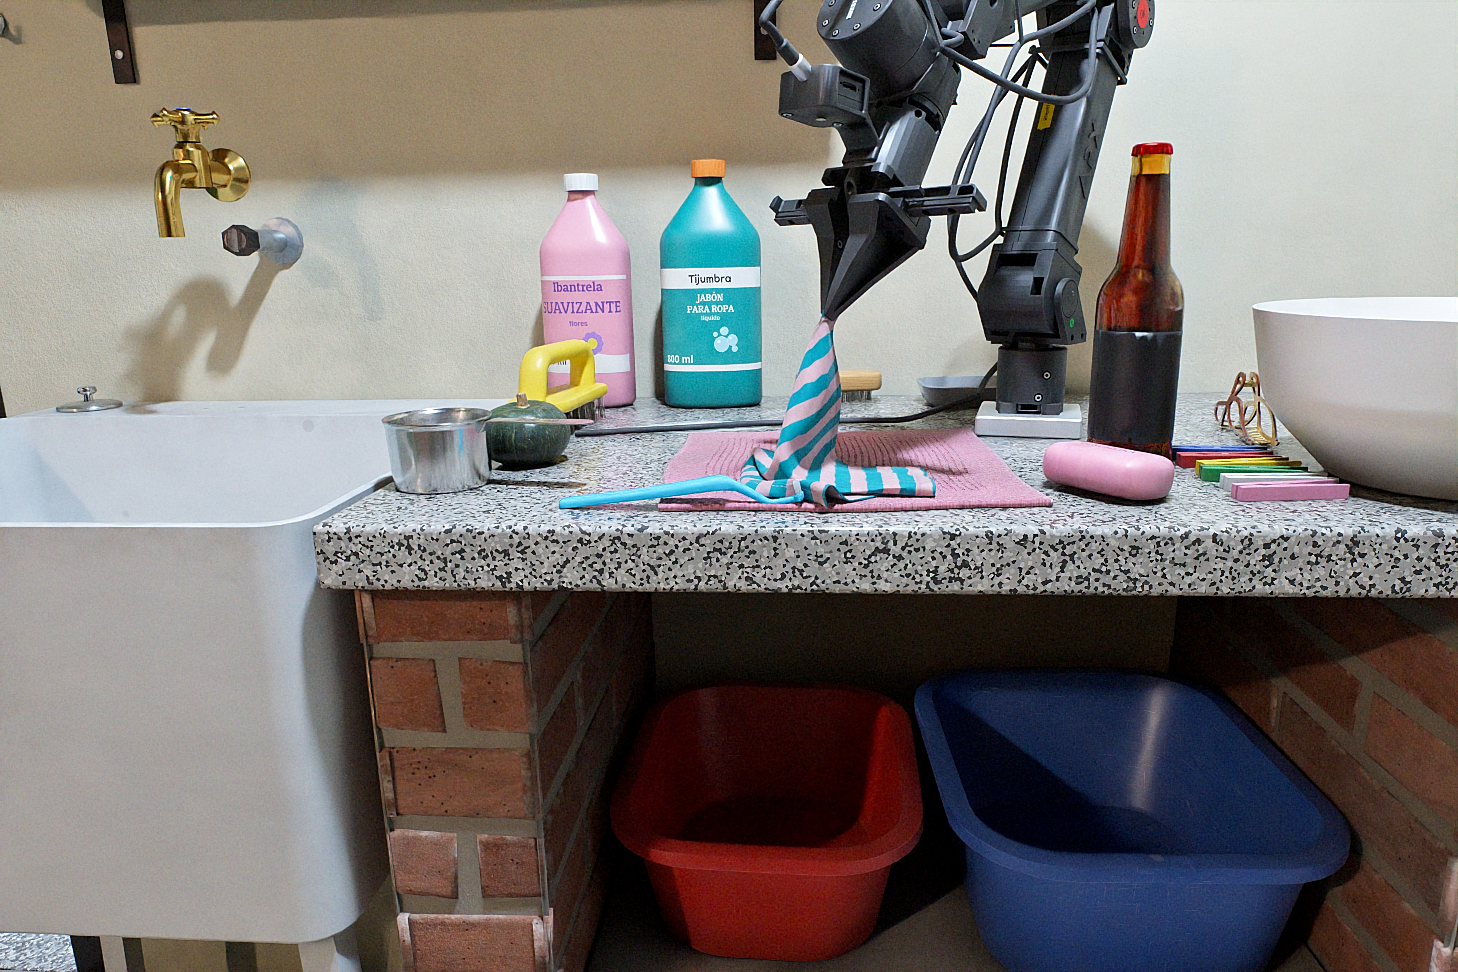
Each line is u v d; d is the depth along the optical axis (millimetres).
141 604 651
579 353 959
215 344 1181
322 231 1137
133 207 1148
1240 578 584
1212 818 951
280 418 1071
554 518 629
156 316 1178
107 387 1206
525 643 669
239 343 1178
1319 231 1052
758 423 932
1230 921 760
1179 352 702
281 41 1089
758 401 1066
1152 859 733
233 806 695
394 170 1114
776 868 777
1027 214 846
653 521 617
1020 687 1056
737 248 1013
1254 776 888
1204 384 1100
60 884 729
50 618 659
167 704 673
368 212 1128
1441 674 673
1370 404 603
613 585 617
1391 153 1028
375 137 1106
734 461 770
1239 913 756
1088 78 737
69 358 1200
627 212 1105
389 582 629
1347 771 790
